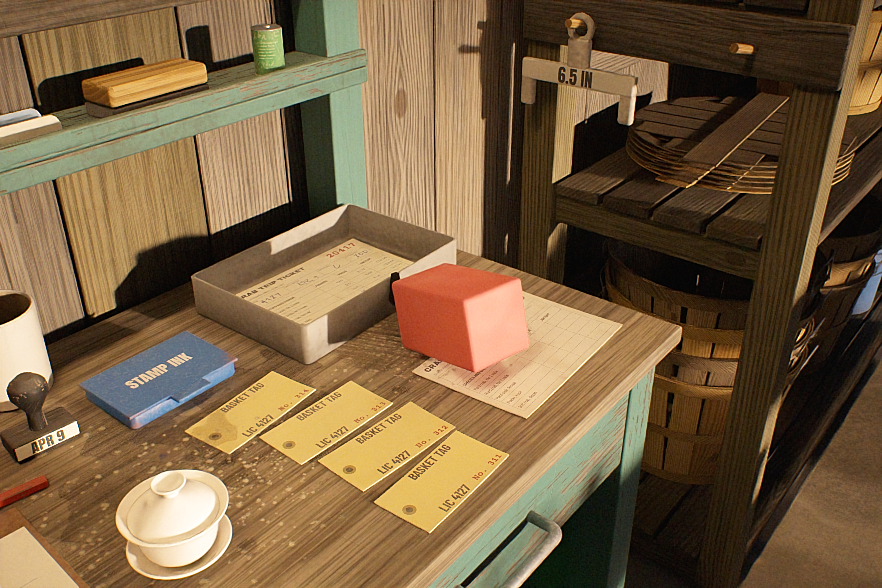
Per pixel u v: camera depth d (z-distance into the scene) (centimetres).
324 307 99.8
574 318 99.3
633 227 154.9
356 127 115.1
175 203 104.8
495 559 81.5
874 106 198.2
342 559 67.4
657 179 159.9
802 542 193.6
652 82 202.0
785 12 124.5
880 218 219.6
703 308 166.4
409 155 137.9
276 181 116.9
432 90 137.5
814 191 130.3
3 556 67.0
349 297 101.8
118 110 83.5
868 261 212.9
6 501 72.3
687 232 148.4
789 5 122.4
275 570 66.4
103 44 91.2
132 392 83.6
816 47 120.6
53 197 92.1
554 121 155.0
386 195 136.4
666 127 172.2
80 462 77.6
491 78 149.5
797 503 204.6
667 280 208.7
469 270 90.9
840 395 222.5
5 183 72.7
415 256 112.5
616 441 98.5
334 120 111.4
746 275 144.5
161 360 88.5
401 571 66.3
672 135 167.9
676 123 174.4
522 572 77.7
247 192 113.4
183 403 85.4
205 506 64.4
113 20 91.3
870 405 238.5
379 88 127.5
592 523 109.3
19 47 84.5
